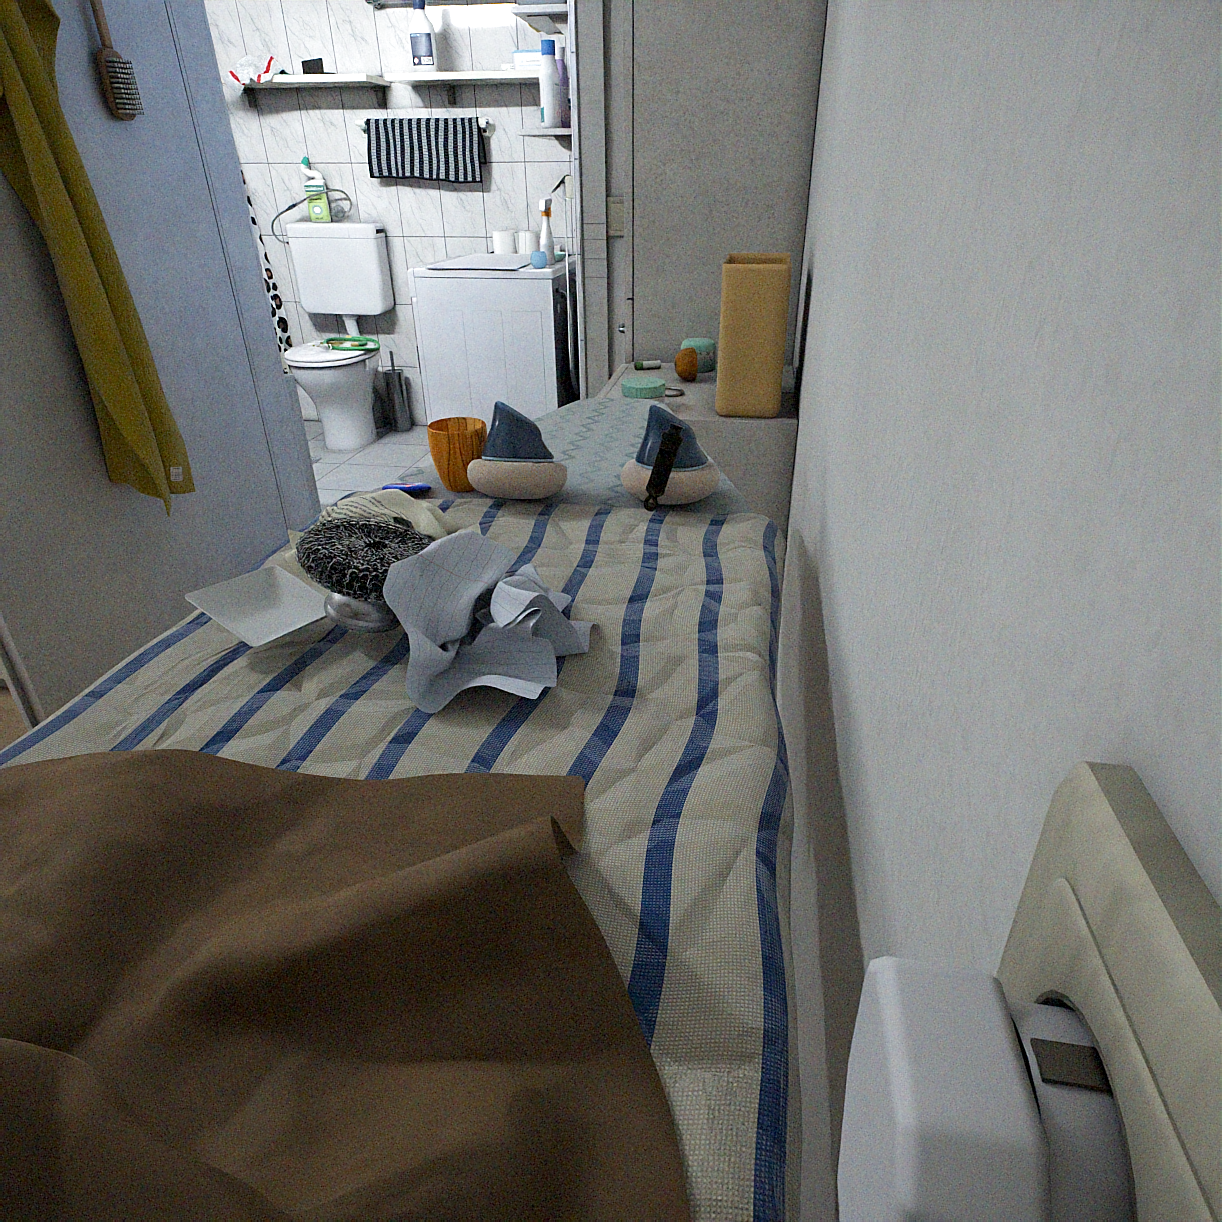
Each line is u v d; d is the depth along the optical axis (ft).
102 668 5.704
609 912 1.073
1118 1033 0.342
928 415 0.973
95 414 5.492
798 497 3.452
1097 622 0.472
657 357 5.215
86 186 4.935
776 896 1.113
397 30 11.404
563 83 9.544
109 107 5.458
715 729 1.417
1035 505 0.588
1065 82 0.599
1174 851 0.368
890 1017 0.375
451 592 1.562
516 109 11.608
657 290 5.024
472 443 2.413
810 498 2.763
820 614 2.115
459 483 2.475
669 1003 0.951
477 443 2.426
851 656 1.479
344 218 12.706
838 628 1.705
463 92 11.621
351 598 1.542
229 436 6.881
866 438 1.494
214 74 6.522
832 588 1.875
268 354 7.448
